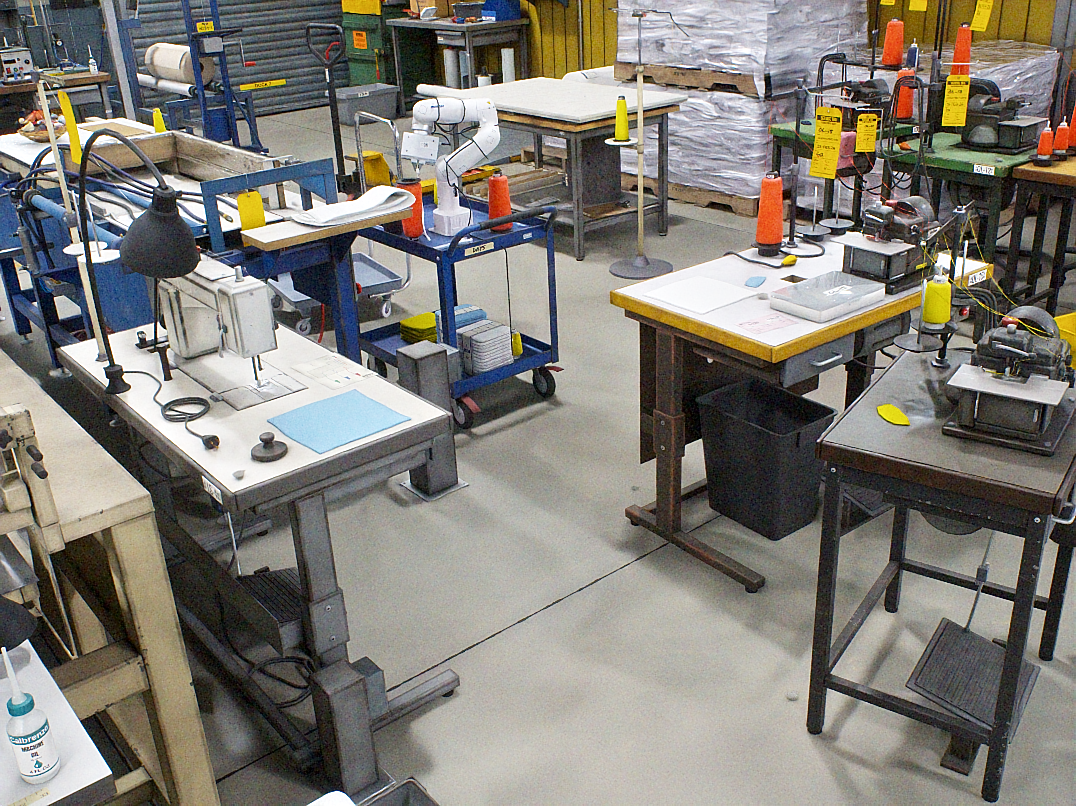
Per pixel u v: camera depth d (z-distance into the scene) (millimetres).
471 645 2816
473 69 9342
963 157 4363
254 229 3194
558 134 5681
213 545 3262
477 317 4174
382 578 3122
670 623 2862
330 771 2349
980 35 6401
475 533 3325
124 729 2315
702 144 6662
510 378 4422
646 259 5621
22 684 1452
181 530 2661
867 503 3193
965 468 2014
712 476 3321
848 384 3601
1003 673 2118
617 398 4192
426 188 7349
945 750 2391
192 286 2516
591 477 3618
